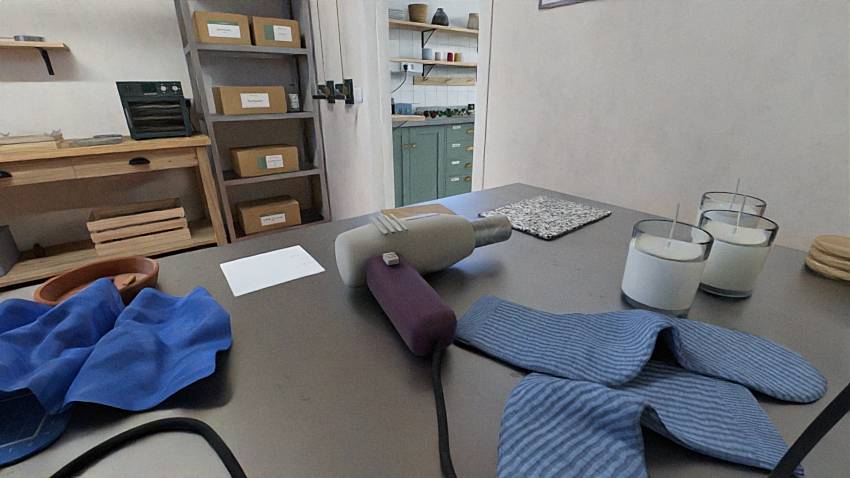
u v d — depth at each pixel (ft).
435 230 1.341
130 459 0.705
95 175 6.407
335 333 1.092
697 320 1.146
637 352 0.928
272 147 8.931
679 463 0.698
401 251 1.264
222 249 1.682
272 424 0.788
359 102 7.275
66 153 5.998
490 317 1.142
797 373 0.896
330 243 1.748
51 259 6.922
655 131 3.124
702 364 0.914
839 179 2.298
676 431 0.737
